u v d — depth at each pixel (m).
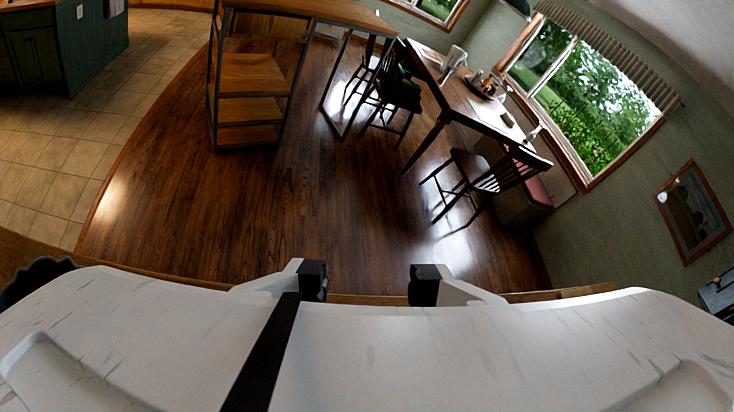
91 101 1.333
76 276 0.051
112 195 1.125
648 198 1.316
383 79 1.932
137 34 1.978
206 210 1.347
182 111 1.657
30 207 0.784
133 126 1.410
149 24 2.163
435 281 0.090
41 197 0.855
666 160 1.143
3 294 0.115
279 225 1.488
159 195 1.265
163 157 1.399
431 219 2.032
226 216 1.380
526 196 2.148
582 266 1.855
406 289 1.578
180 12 2.553
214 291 0.060
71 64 1.079
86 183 1.068
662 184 1.186
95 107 1.329
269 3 0.962
